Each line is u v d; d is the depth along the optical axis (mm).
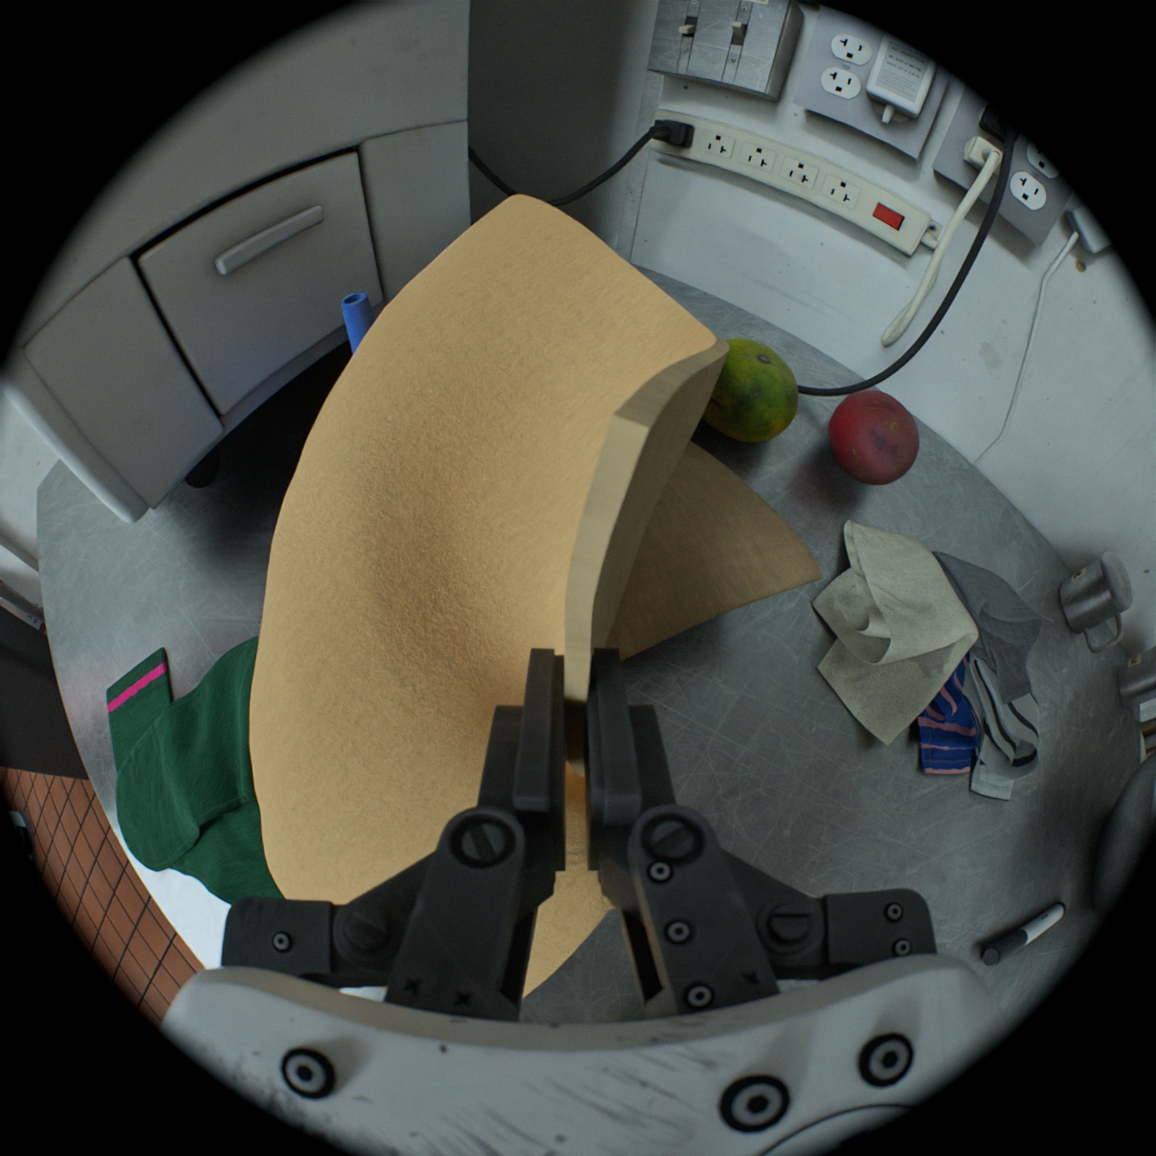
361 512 131
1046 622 254
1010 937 115
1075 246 102
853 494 279
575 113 284
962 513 294
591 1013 126
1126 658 253
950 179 153
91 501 211
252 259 139
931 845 167
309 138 106
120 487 136
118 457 127
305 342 211
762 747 193
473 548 155
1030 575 277
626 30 167
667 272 427
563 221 137
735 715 200
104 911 427
